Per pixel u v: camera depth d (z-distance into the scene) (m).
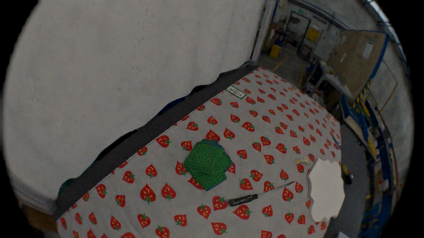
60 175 0.210
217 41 0.479
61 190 0.463
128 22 0.196
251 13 0.512
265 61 3.157
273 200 0.316
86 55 0.173
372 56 0.484
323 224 0.229
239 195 0.327
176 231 0.246
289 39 6.385
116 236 0.193
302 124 0.535
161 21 0.267
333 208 0.251
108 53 0.213
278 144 0.450
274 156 0.416
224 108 0.538
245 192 0.333
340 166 0.387
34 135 0.095
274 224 0.265
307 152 0.434
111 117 0.330
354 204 0.235
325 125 0.557
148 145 0.397
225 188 0.338
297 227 0.247
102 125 0.312
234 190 0.336
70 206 0.186
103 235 0.178
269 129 0.492
